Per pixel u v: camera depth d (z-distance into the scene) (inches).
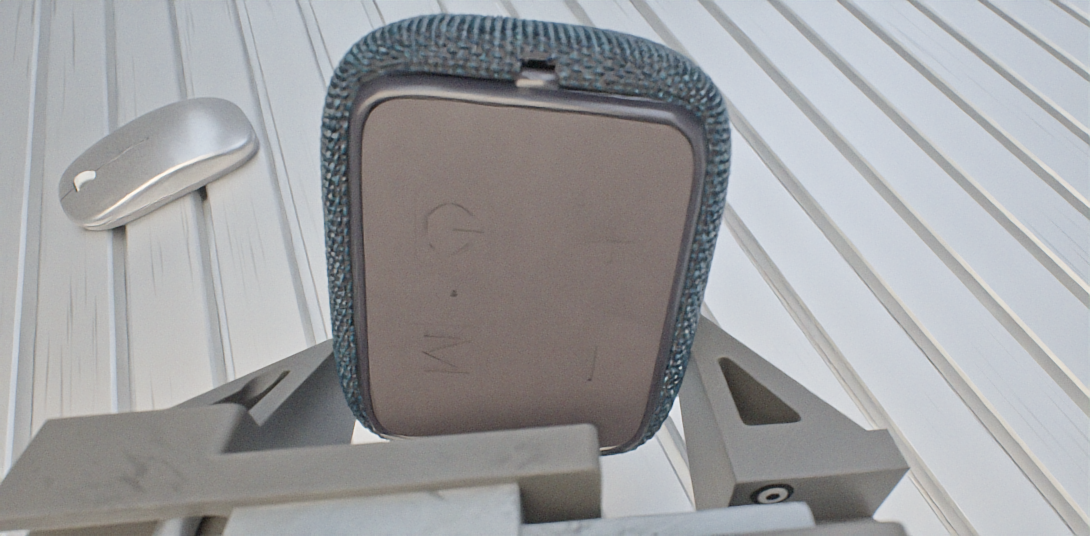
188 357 10.64
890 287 11.09
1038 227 11.73
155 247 11.95
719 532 2.93
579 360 4.03
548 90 3.35
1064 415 9.73
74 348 10.79
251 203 12.51
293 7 16.12
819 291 11.07
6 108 14.24
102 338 10.89
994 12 15.65
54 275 11.65
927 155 12.79
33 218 12.71
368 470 2.97
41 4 16.60
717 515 3.00
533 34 3.59
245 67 14.87
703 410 4.53
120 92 14.45
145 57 15.14
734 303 10.98
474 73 3.33
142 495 2.93
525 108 3.30
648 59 3.53
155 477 3.01
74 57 15.20
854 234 11.74
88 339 10.88
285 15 15.94
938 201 12.13
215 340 11.02
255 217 12.30
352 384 4.22
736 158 12.87
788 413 4.32
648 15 15.95
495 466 2.95
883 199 12.19
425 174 3.43
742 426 4.14
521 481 2.96
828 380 10.14
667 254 3.71
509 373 4.05
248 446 3.39
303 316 11.09
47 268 11.74
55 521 2.92
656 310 3.88
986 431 9.62
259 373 4.42
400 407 4.14
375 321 3.84
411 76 3.29
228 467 3.03
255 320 11.01
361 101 3.25
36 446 3.20
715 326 4.99
